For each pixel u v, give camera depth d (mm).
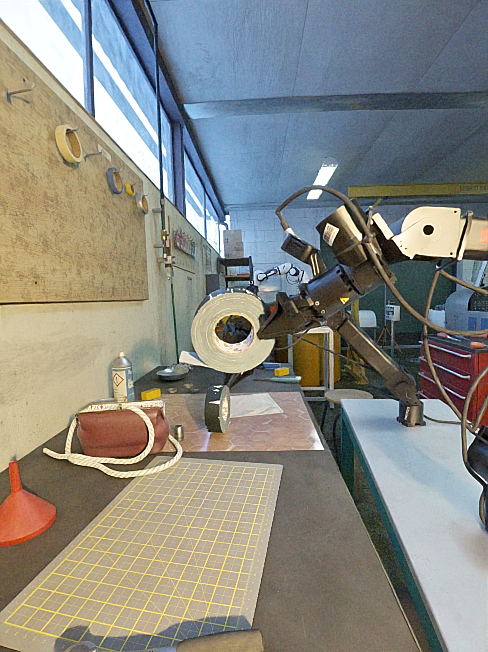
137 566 448
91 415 755
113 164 1345
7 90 750
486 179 5594
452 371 1859
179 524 535
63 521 551
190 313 2943
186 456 782
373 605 380
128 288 1478
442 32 2340
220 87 2964
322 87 3008
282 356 4813
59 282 959
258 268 7437
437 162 4827
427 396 2266
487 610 341
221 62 2631
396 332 7791
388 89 3050
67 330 1045
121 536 509
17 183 789
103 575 433
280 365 1796
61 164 977
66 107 1003
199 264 3463
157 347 1970
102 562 456
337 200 6704
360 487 1964
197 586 414
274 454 778
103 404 848
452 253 403
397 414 945
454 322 4127
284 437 868
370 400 1081
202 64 2650
